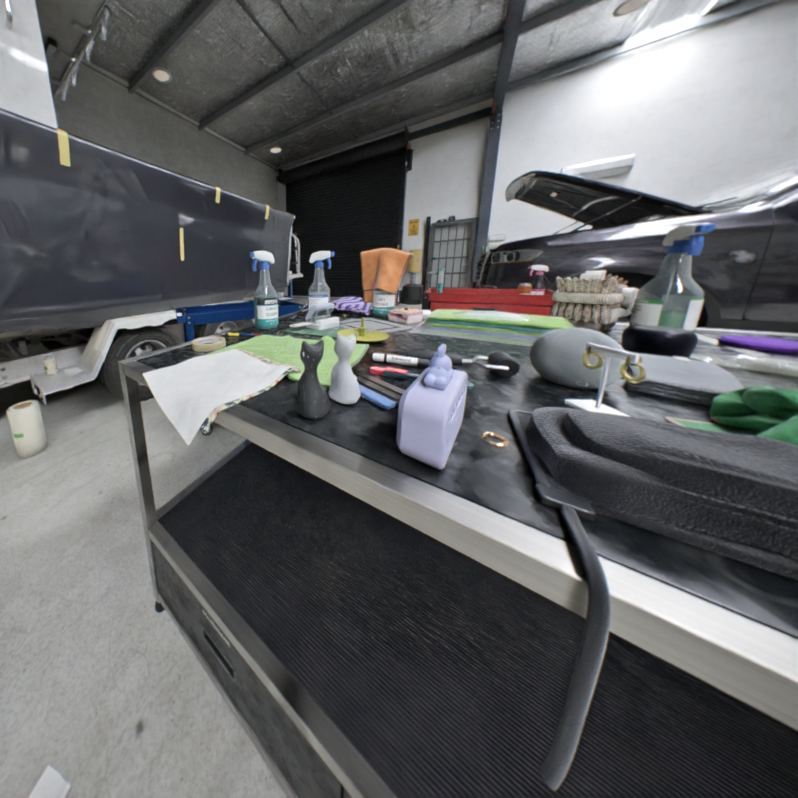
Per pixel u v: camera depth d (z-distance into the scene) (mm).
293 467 911
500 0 3670
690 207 1959
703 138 4189
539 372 458
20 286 1395
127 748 550
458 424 309
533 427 280
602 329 711
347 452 293
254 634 495
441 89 5409
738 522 180
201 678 641
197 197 2126
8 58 1372
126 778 517
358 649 471
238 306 1903
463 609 520
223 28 4014
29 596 820
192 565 615
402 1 3581
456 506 223
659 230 1980
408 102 5813
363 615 517
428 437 252
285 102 5737
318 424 348
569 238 2282
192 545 661
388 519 712
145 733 567
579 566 176
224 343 731
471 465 268
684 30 4054
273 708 453
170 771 523
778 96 3778
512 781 346
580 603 171
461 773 353
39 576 874
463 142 6026
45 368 1634
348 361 396
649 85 4412
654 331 527
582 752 365
